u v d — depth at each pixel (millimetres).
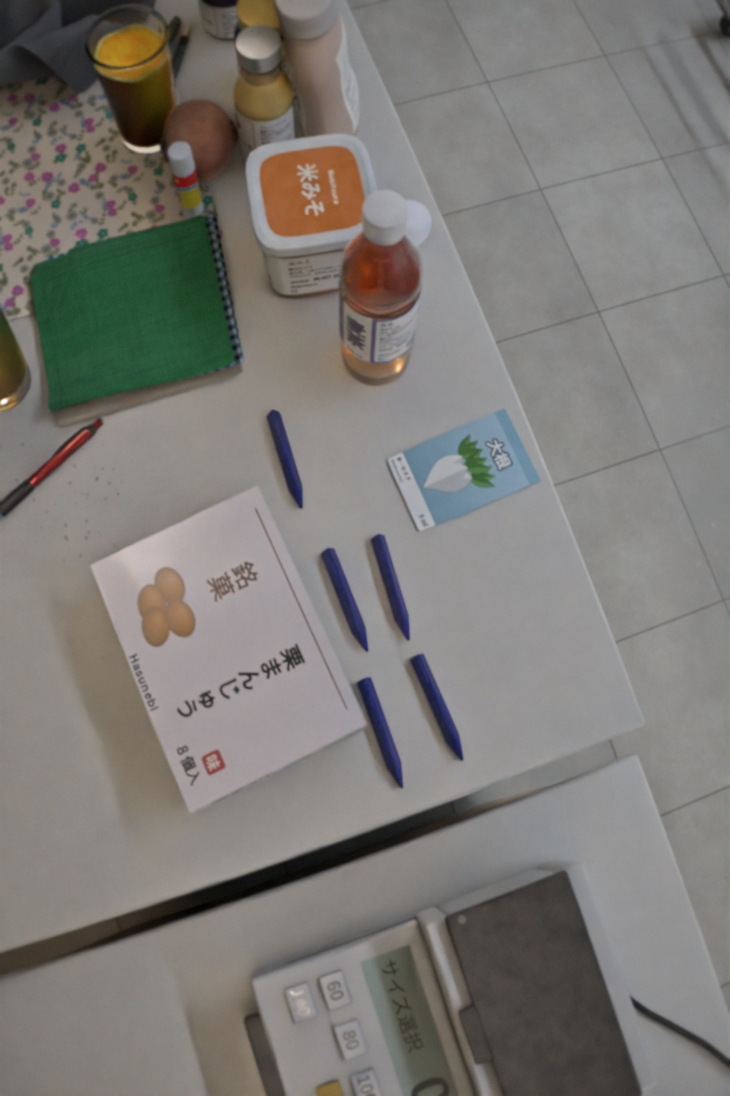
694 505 1711
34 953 1477
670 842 1538
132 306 845
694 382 1783
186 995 737
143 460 816
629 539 1691
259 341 850
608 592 1663
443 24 2038
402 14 2046
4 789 734
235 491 808
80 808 731
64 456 806
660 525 1700
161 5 970
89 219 884
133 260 856
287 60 787
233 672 718
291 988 681
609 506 1709
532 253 1861
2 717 751
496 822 780
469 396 836
